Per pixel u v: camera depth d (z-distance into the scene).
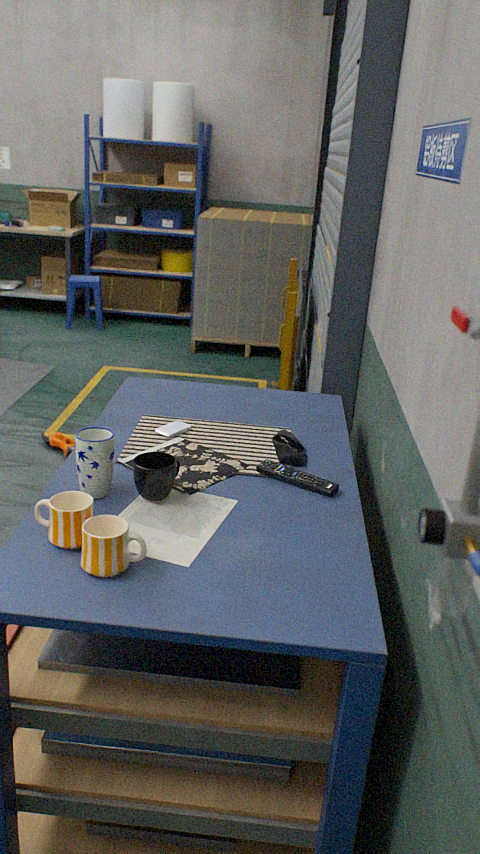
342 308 2.455
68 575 1.294
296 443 1.874
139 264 6.988
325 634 1.186
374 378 2.116
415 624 1.287
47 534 1.421
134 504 1.559
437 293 1.360
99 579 1.289
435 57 1.611
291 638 1.170
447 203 1.346
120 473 1.700
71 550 1.372
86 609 1.205
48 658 1.410
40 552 1.359
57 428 4.467
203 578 1.314
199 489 1.644
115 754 1.477
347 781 1.253
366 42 2.159
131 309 7.113
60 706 1.339
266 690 1.384
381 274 2.175
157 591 1.267
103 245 7.438
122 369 5.687
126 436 1.912
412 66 1.940
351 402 2.574
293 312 4.026
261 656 1.458
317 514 1.574
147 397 2.211
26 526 1.444
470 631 0.960
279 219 6.170
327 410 2.210
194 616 1.207
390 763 1.390
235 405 2.196
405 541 1.444
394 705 1.403
